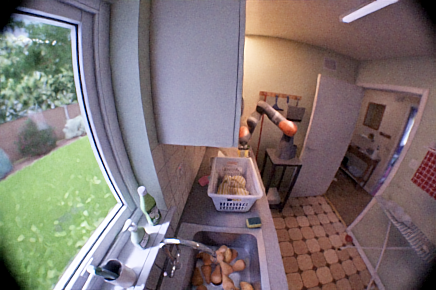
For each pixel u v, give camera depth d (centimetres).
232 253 66.1
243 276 56.5
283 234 140.6
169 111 43.1
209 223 73.5
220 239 71.3
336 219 147.4
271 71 140.9
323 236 127.5
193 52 34.3
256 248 60.1
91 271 19.5
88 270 19.4
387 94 142.0
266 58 134.6
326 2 44.8
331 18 58.8
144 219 51.7
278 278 42.2
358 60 112.5
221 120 43.3
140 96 35.4
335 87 121.7
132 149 44.2
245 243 71.7
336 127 143.7
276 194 179.0
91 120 29.3
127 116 38.5
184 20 29.7
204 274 54.8
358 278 65.8
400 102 116.9
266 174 206.6
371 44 65.8
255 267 53.5
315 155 163.7
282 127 131.7
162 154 53.2
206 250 32.8
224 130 44.7
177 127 45.5
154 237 44.4
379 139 169.4
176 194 70.3
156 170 48.4
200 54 34.5
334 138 150.8
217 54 34.2
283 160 140.9
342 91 122.4
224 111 41.9
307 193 197.0
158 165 50.0
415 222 41.3
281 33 109.2
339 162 171.5
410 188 54.9
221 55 34.3
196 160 117.7
